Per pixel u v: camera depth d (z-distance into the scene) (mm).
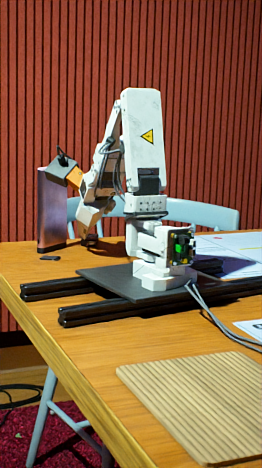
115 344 780
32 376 2511
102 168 1062
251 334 826
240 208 2632
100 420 643
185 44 2414
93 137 2352
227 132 2549
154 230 941
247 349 779
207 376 690
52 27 2228
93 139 2354
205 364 721
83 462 1912
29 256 1167
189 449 549
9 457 1933
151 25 2353
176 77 2426
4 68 2194
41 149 2298
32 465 1879
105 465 1549
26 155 2278
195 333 824
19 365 2539
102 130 2360
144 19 2339
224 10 2446
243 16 2479
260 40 2524
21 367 2543
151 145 962
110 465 1549
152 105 966
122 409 623
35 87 2243
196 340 801
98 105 2344
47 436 2053
